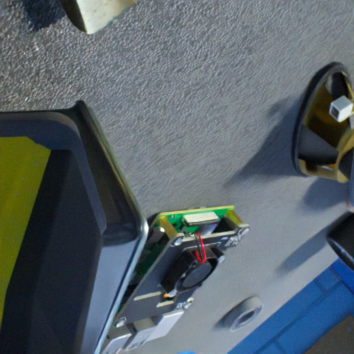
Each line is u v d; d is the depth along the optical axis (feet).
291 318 5.781
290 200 1.180
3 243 0.211
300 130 0.971
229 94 0.802
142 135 0.756
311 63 0.866
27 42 0.555
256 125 0.901
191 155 0.855
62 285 0.228
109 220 0.451
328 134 0.939
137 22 0.616
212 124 0.830
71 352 0.236
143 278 0.930
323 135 0.946
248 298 1.461
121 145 0.745
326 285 5.762
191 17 0.657
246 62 0.774
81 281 0.252
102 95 0.663
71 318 0.238
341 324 5.546
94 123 0.521
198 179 0.914
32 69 0.581
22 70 0.575
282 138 0.978
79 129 0.516
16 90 0.588
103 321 0.523
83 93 0.644
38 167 0.238
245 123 0.878
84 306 0.255
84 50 0.602
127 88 0.678
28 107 0.612
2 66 0.558
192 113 0.784
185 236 0.943
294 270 1.515
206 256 0.944
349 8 0.823
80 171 0.261
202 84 0.753
